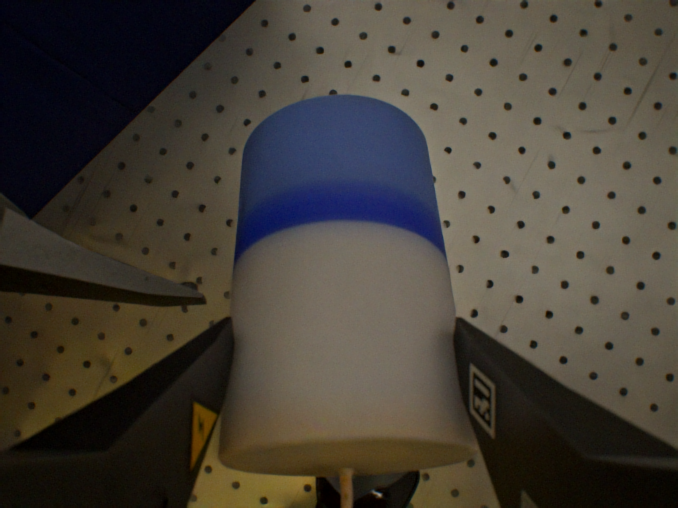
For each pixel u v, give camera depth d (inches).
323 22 14.09
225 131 14.18
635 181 13.48
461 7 13.87
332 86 14.03
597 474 2.59
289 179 5.52
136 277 5.29
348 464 4.70
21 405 14.34
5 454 2.47
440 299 5.07
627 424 2.99
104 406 3.24
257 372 4.50
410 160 5.95
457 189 13.76
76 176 14.41
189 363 3.86
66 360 14.29
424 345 4.54
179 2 11.88
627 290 13.43
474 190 13.73
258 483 13.88
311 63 14.08
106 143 14.27
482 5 13.84
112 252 14.29
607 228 13.50
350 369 4.19
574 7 13.69
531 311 13.56
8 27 9.01
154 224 14.24
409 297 4.74
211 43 14.25
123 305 14.23
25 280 5.57
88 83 11.75
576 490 2.79
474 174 13.74
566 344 13.49
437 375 4.46
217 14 13.38
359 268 4.74
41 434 2.93
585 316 13.48
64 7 9.55
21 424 14.32
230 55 14.23
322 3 14.11
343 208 5.13
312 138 5.73
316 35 14.09
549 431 3.05
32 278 5.39
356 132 5.76
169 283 5.39
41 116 11.42
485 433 4.06
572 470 2.82
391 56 13.96
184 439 3.77
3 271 5.24
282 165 5.70
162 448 3.42
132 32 11.49
